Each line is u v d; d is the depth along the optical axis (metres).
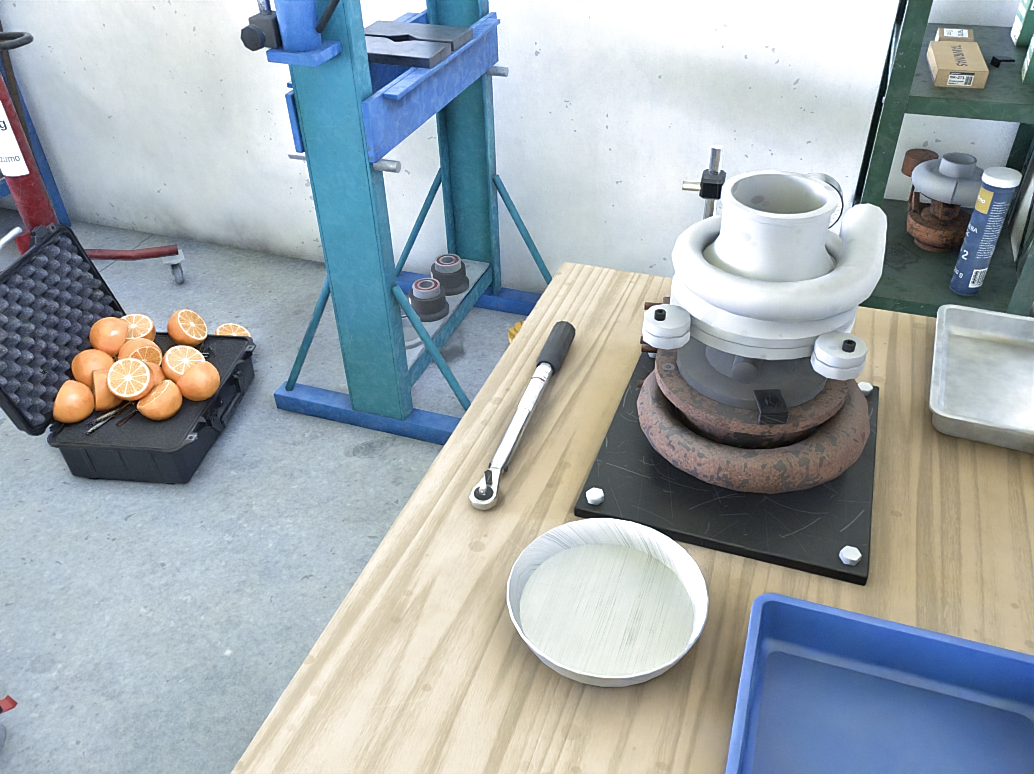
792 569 0.708
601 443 0.836
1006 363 0.918
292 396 2.242
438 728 0.603
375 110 1.699
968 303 1.647
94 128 2.909
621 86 2.222
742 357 0.696
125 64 2.715
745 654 0.592
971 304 1.644
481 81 2.281
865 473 0.778
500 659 0.646
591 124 2.307
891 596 0.684
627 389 0.883
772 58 2.063
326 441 2.174
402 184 2.620
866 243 0.680
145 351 2.161
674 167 2.298
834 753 0.580
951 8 1.773
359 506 1.989
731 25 2.052
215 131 2.745
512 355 0.957
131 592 1.808
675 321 0.679
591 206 2.446
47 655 1.691
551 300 1.046
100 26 2.665
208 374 2.072
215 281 2.821
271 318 2.636
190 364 2.143
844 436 0.729
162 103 2.753
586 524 0.712
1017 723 0.595
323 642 0.662
